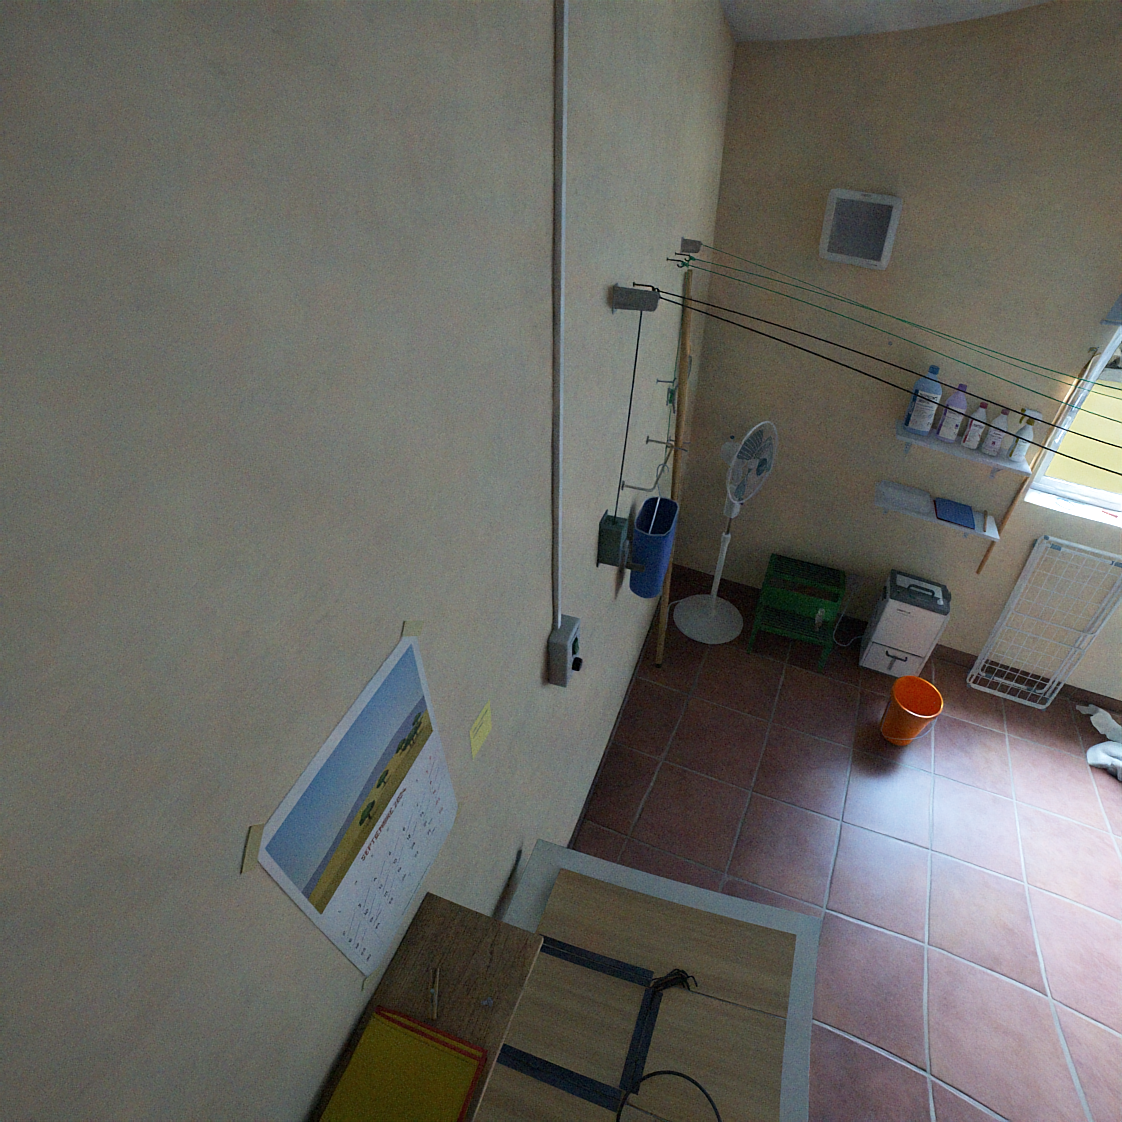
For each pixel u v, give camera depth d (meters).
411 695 0.698
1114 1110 1.609
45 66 0.216
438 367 0.590
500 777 1.136
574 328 0.959
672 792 2.504
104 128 0.234
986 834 2.262
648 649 3.174
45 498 0.248
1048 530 2.444
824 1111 1.565
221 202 0.296
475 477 0.739
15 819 0.263
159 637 0.334
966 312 2.125
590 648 1.718
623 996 1.146
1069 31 1.621
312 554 0.471
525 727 1.232
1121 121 1.667
